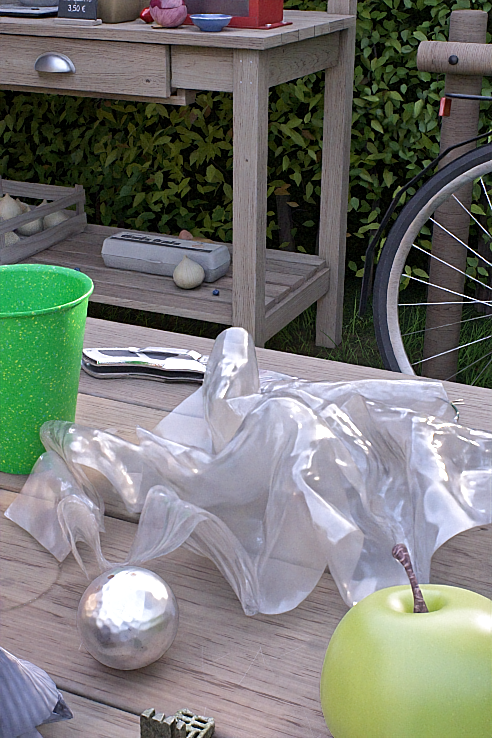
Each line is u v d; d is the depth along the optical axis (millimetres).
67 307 577
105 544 555
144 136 3147
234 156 2220
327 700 396
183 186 3184
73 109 3348
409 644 375
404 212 2203
